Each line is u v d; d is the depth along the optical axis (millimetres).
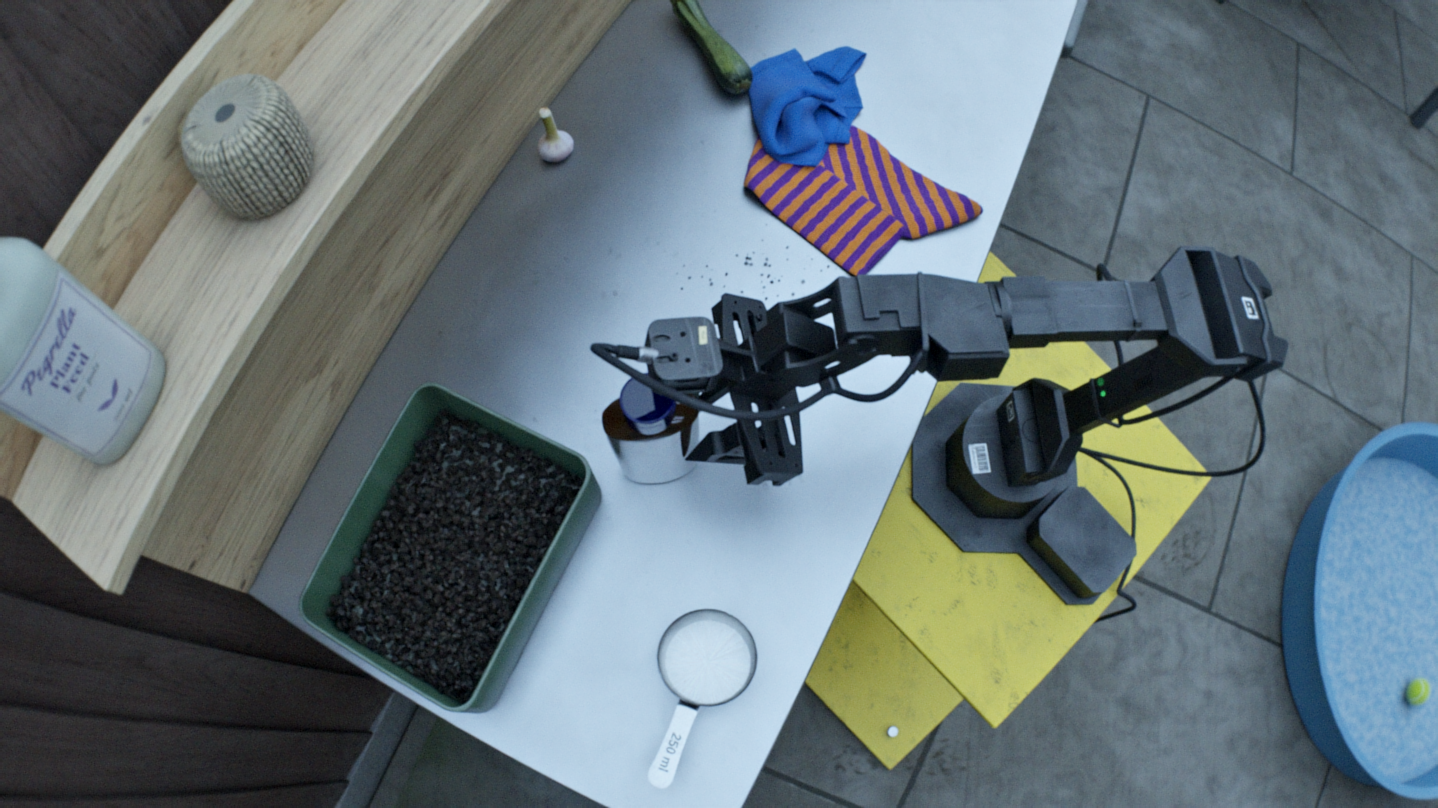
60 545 417
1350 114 2049
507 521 774
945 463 1016
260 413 685
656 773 676
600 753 730
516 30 802
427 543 777
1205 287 627
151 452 438
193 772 832
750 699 748
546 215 901
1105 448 1034
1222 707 1517
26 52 353
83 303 364
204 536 664
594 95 955
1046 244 1846
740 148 932
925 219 892
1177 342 605
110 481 431
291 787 1099
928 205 900
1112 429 1043
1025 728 1512
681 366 599
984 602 972
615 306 868
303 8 516
